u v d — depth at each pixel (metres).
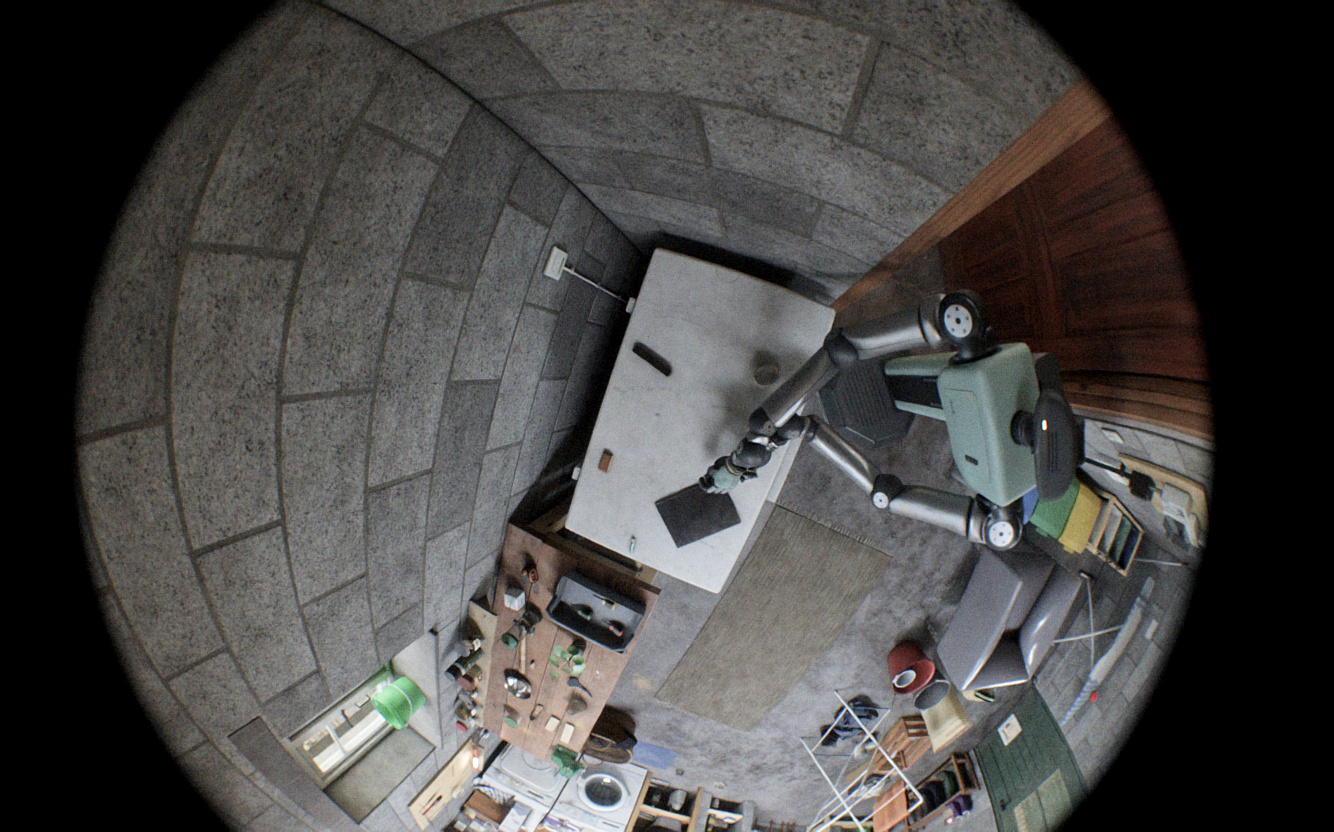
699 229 1.048
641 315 1.202
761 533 2.053
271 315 0.344
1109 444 0.563
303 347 0.427
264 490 0.407
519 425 1.254
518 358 1.095
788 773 2.263
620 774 2.463
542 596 1.429
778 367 1.120
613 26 0.262
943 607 1.800
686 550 1.279
